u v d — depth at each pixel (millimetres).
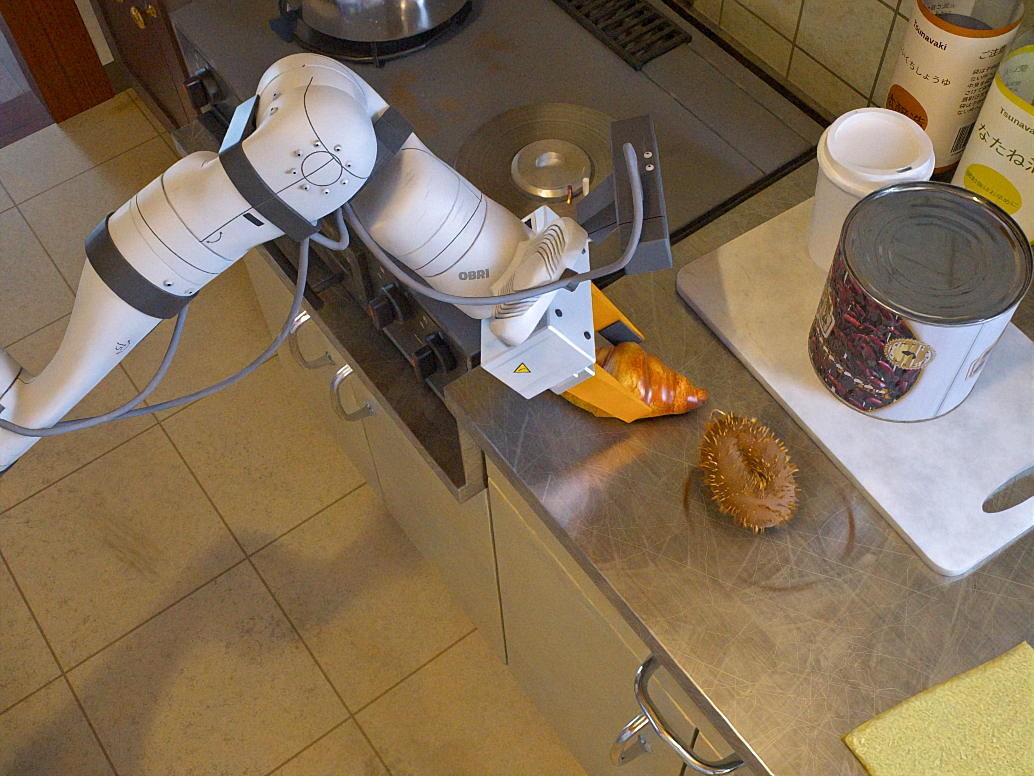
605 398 839
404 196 714
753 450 828
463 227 734
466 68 1139
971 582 806
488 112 1104
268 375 1895
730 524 837
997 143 874
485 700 1581
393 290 1018
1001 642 781
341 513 1749
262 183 665
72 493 1784
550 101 1109
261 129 656
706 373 911
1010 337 907
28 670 1627
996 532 814
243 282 2007
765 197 1012
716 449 829
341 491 1770
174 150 2192
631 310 948
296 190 671
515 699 1580
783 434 877
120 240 697
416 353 980
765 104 1097
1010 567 811
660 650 794
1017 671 764
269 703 1589
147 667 1624
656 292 957
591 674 1137
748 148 1066
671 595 808
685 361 918
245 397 1873
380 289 1031
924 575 810
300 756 1547
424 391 1126
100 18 2084
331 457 1804
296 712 1581
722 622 795
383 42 1162
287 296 1429
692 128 1083
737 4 1228
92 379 740
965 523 819
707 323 933
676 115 1093
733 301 936
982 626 788
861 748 740
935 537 814
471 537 1270
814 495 847
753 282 946
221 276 2016
